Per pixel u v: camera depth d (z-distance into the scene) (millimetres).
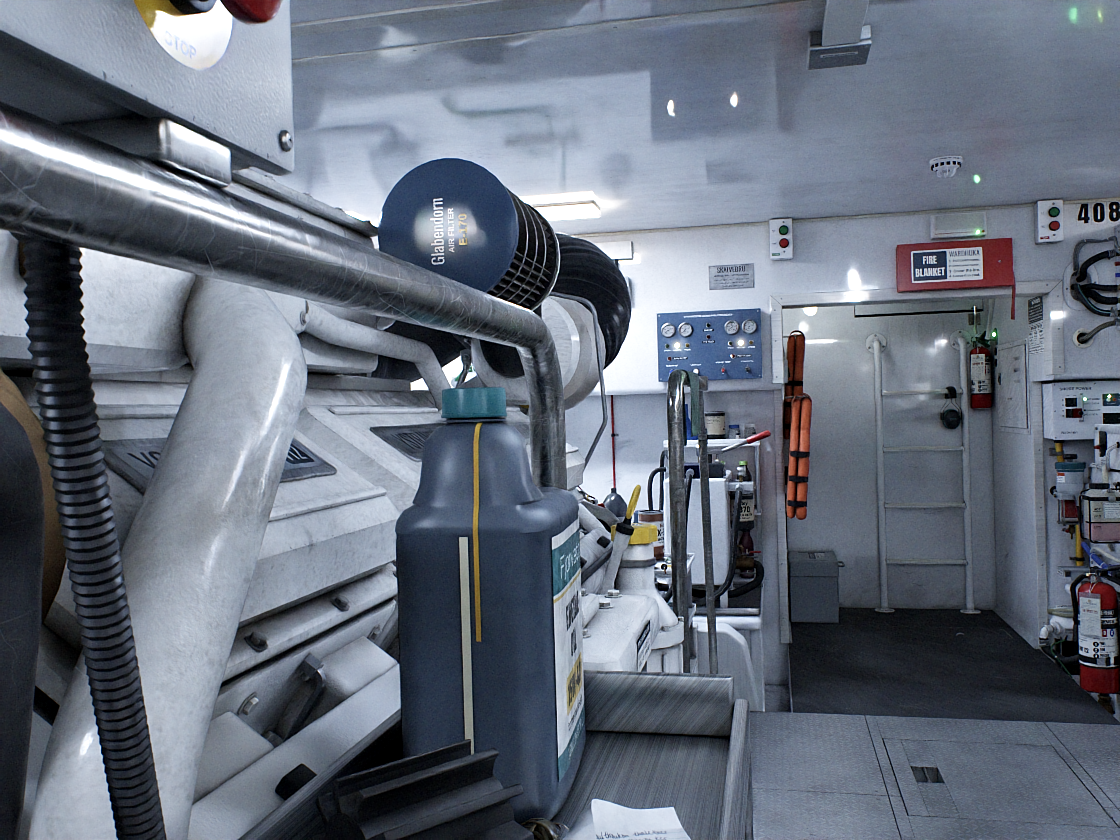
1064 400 4181
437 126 2732
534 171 3272
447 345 2921
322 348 1478
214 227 322
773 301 4265
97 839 486
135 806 406
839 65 2213
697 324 4300
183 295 752
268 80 361
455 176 1530
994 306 5069
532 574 630
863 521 5354
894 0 1965
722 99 2565
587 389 2193
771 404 4615
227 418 638
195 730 528
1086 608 3599
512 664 627
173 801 510
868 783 2877
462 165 1528
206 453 617
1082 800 2712
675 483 1956
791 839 2520
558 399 843
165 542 571
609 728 816
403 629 645
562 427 848
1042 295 4127
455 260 1530
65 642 622
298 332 1324
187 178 316
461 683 631
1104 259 3987
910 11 2023
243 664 729
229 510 600
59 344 341
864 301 4184
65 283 341
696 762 741
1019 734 3260
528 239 1643
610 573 1588
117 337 675
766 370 4286
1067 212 4016
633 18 2018
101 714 391
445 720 633
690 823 633
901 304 5303
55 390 344
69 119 310
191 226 310
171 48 302
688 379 2132
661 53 2221
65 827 486
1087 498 3693
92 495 361
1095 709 3498
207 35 321
